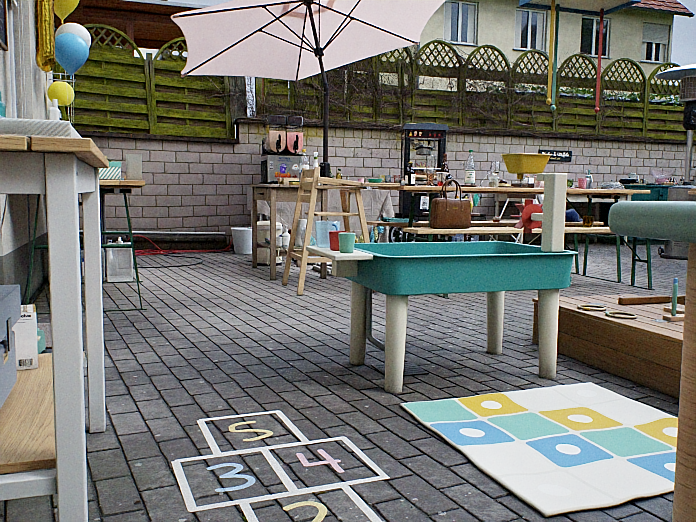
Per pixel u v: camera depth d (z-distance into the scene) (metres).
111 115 7.639
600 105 9.762
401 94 8.764
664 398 2.344
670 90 10.189
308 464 1.729
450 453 1.822
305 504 1.510
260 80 8.118
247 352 2.911
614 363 2.637
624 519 1.468
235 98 7.984
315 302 4.230
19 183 1.049
